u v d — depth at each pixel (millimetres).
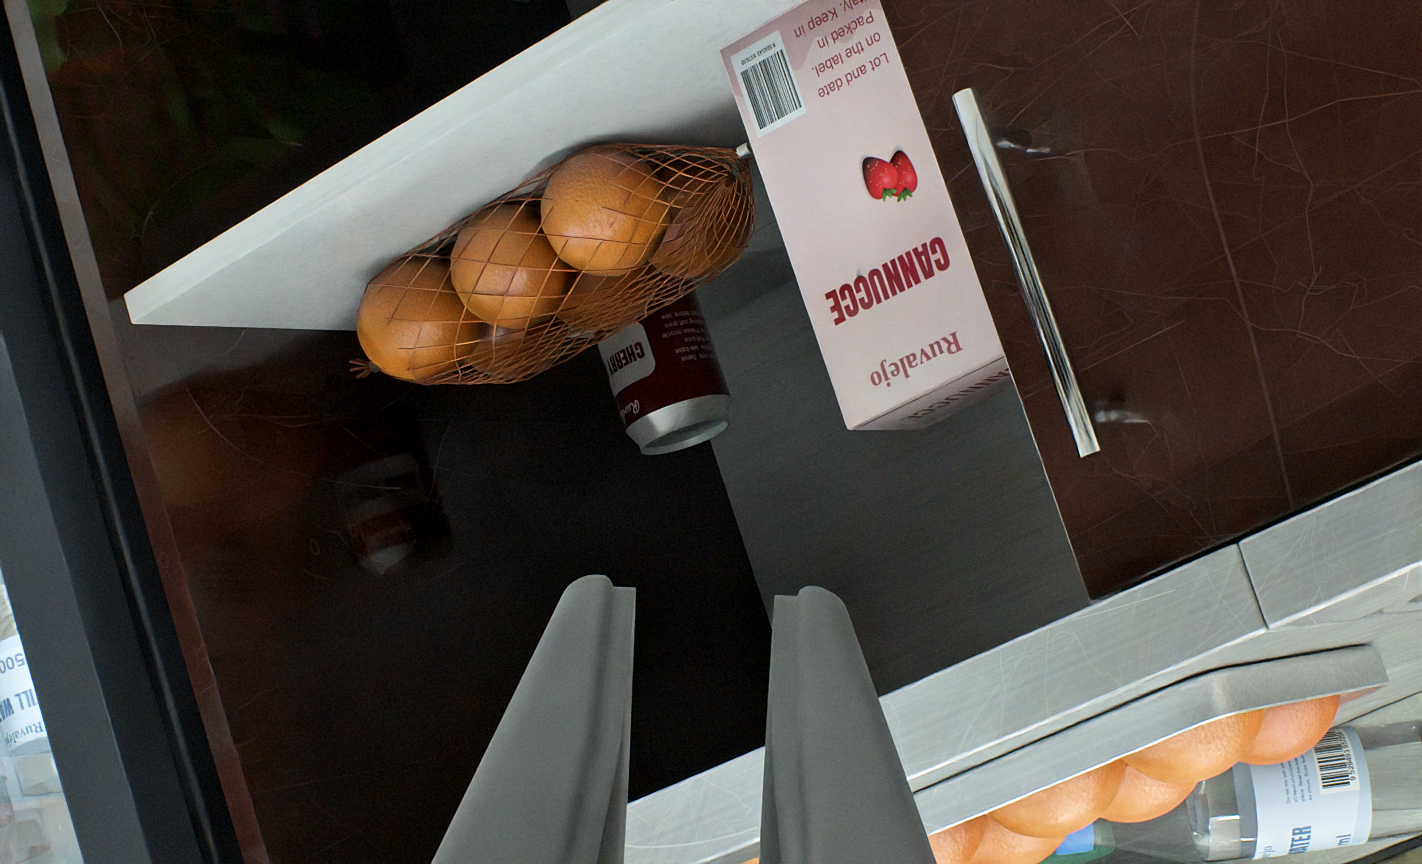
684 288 1913
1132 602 1435
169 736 1843
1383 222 1393
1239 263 1433
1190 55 1446
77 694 1817
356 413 1987
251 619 1847
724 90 1806
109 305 1854
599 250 1796
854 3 1688
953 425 2157
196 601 1818
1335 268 1406
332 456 1955
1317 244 1411
